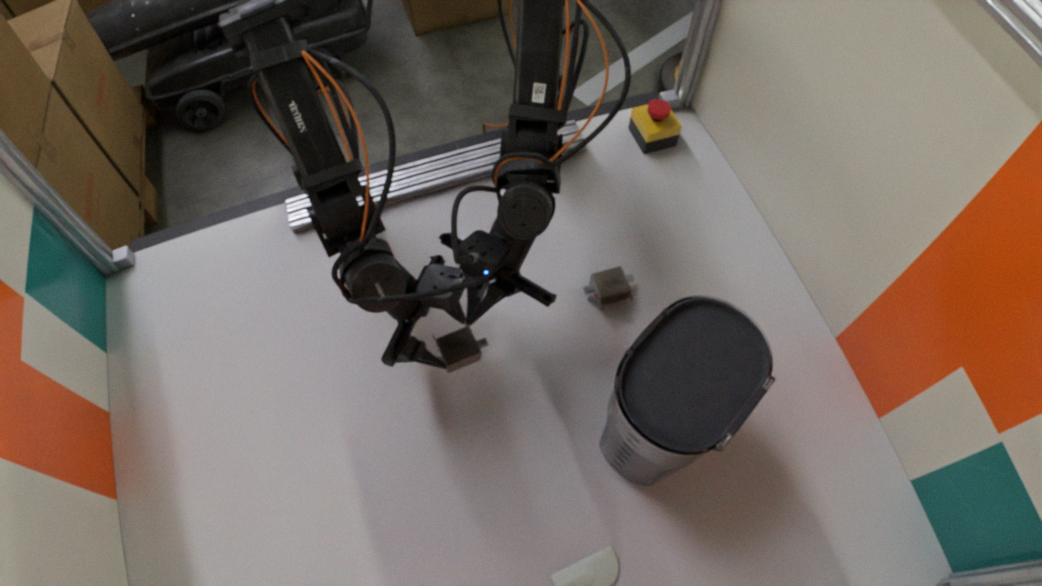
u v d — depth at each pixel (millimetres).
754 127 965
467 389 880
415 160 1080
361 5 2112
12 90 1096
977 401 648
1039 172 489
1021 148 502
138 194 1745
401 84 2153
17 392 632
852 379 886
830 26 716
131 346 904
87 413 786
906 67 618
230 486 806
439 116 2077
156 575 741
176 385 875
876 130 702
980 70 521
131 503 787
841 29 698
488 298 799
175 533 771
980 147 554
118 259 949
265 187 1937
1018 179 517
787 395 875
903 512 788
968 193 589
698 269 975
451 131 2044
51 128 1258
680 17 2351
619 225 1013
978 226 588
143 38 1763
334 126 2059
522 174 720
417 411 864
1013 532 616
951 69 557
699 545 777
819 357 904
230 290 953
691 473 823
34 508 594
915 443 782
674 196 1043
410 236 1001
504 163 759
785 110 871
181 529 774
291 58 622
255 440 839
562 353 907
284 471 819
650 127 1045
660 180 1059
